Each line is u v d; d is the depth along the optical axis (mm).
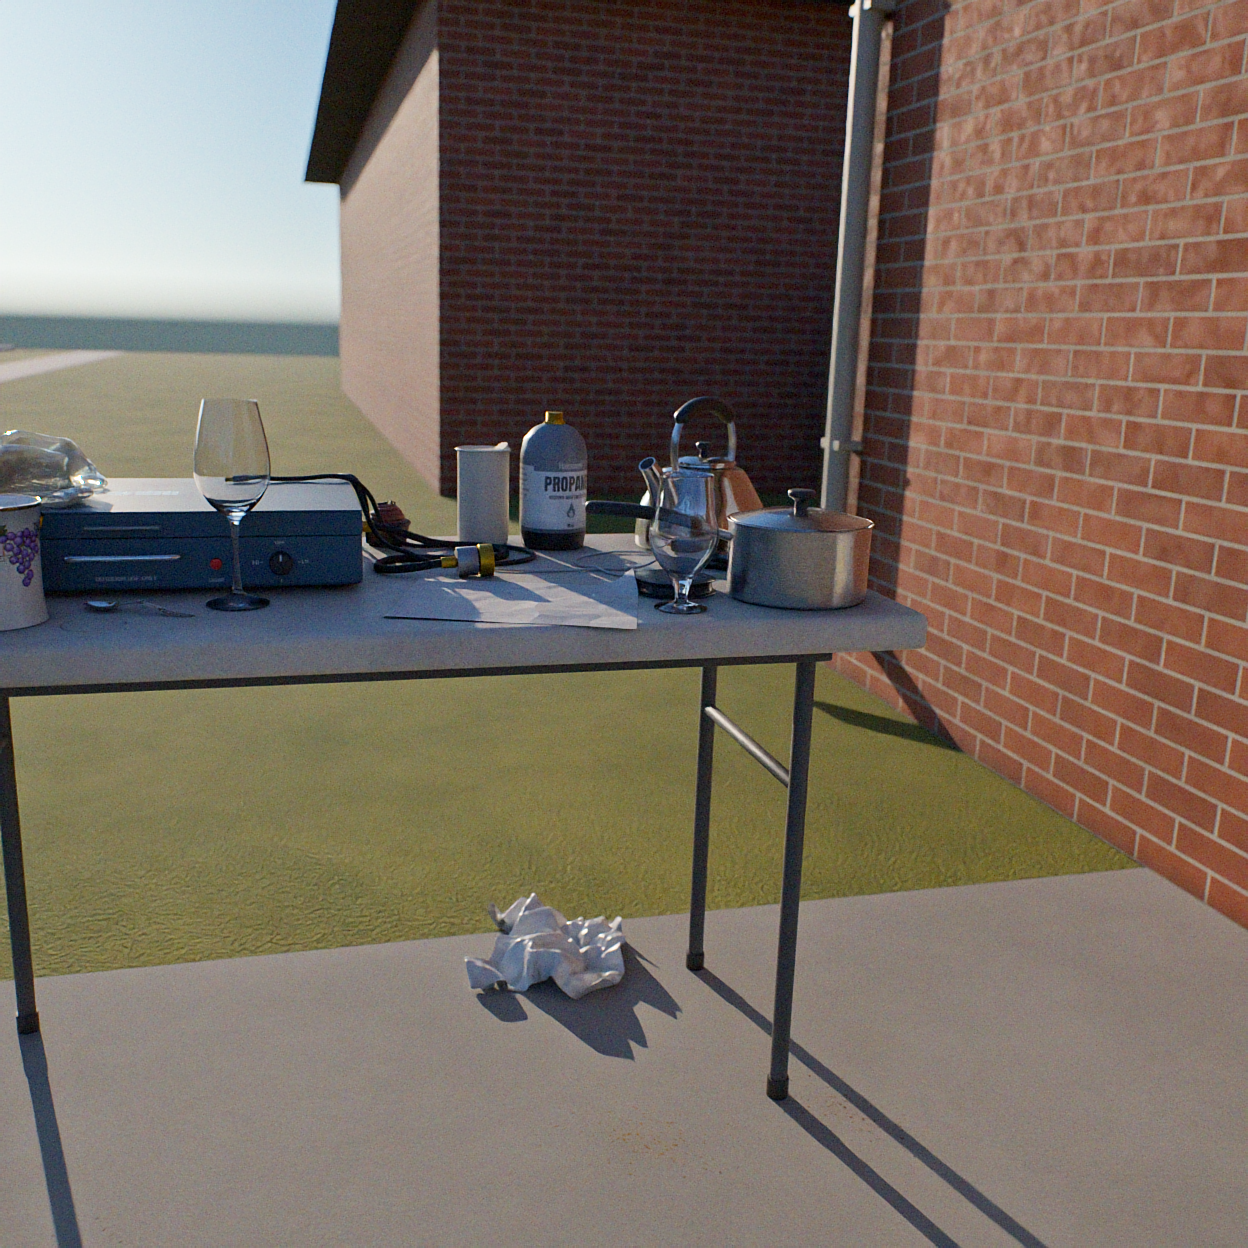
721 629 1384
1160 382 2399
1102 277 2557
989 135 2942
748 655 1403
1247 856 2220
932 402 3238
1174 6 2329
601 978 1965
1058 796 2761
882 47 3439
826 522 1449
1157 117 2383
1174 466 2369
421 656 1298
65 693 1260
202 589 1460
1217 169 2236
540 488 1765
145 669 1226
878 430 3536
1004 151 2884
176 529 1403
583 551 1789
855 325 3563
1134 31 2438
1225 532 2246
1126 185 2476
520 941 2005
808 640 1415
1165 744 2418
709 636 1381
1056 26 2679
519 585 1534
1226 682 2256
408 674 1350
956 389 3122
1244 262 2181
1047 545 2771
